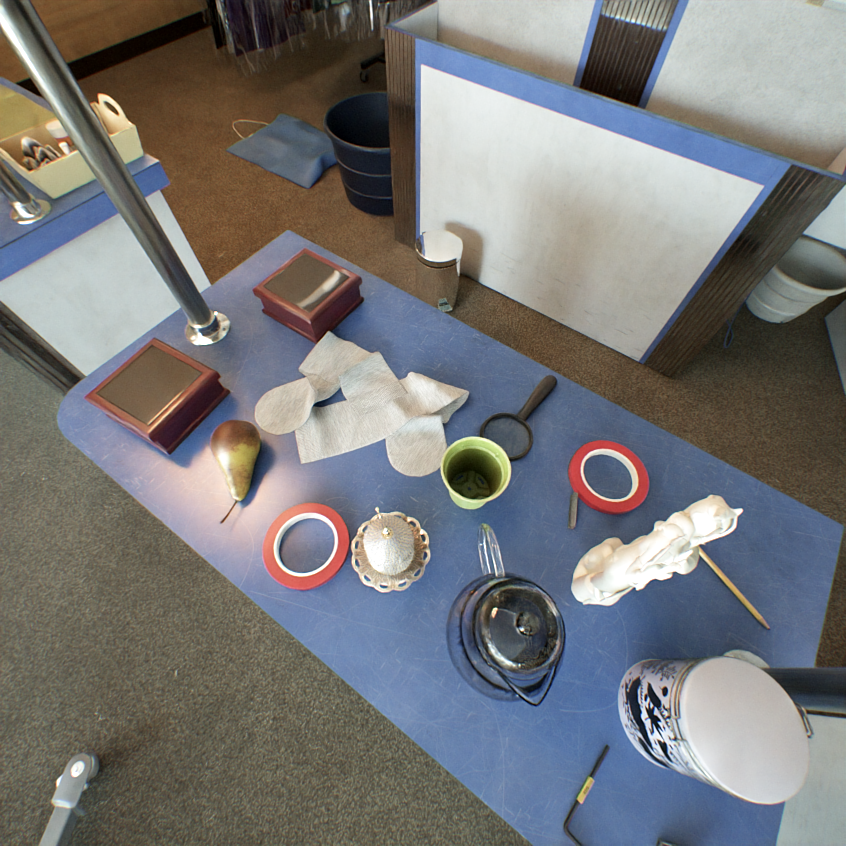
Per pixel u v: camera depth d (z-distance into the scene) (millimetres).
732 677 415
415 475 671
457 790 1197
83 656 1333
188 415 681
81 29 2968
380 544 534
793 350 2007
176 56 3305
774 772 380
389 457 685
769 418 1820
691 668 424
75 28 2941
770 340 2034
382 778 1205
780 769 381
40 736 1234
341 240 2310
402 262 2237
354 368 738
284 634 1376
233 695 1293
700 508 392
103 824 1145
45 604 1403
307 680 1316
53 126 995
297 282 785
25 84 2880
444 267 1833
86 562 1470
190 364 689
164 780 1192
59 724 1248
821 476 1694
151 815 1156
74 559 1474
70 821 1085
